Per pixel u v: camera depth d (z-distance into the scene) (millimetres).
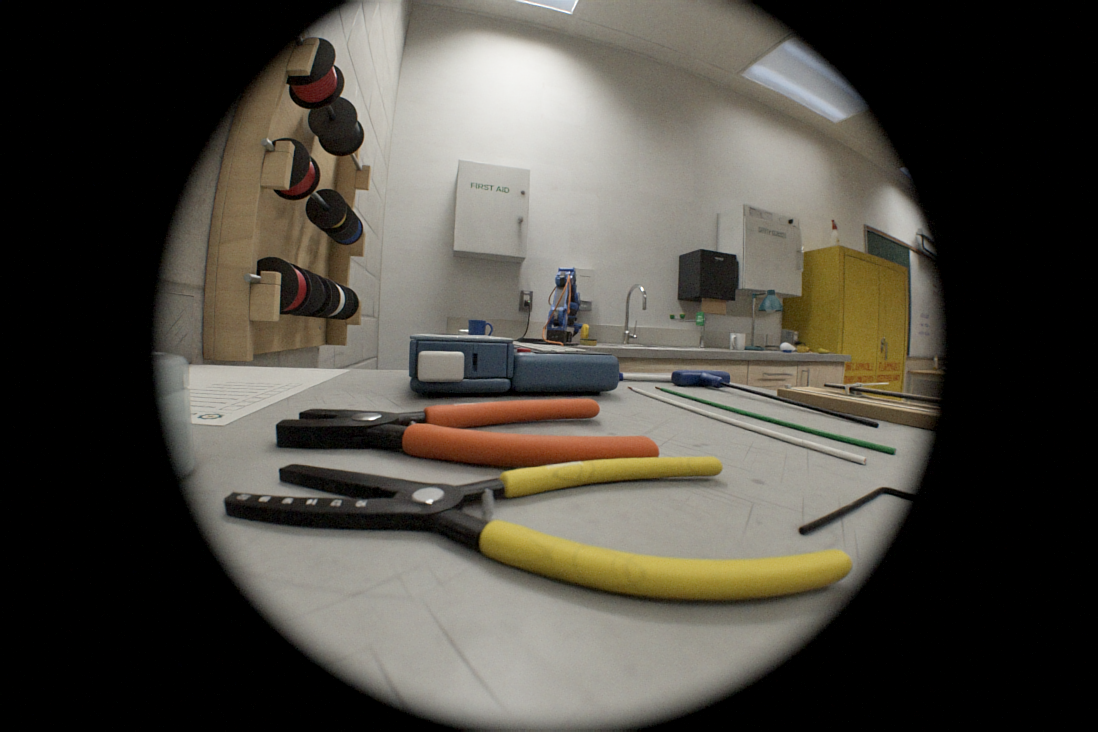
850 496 116
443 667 51
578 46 2021
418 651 54
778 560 69
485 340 380
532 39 1937
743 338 1879
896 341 2360
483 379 289
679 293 2250
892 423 228
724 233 2281
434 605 66
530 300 1946
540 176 1986
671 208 2241
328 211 716
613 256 2134
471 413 198
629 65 2125
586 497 120
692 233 2294
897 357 2374
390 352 1794
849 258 2137
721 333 2375
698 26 1819
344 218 767
